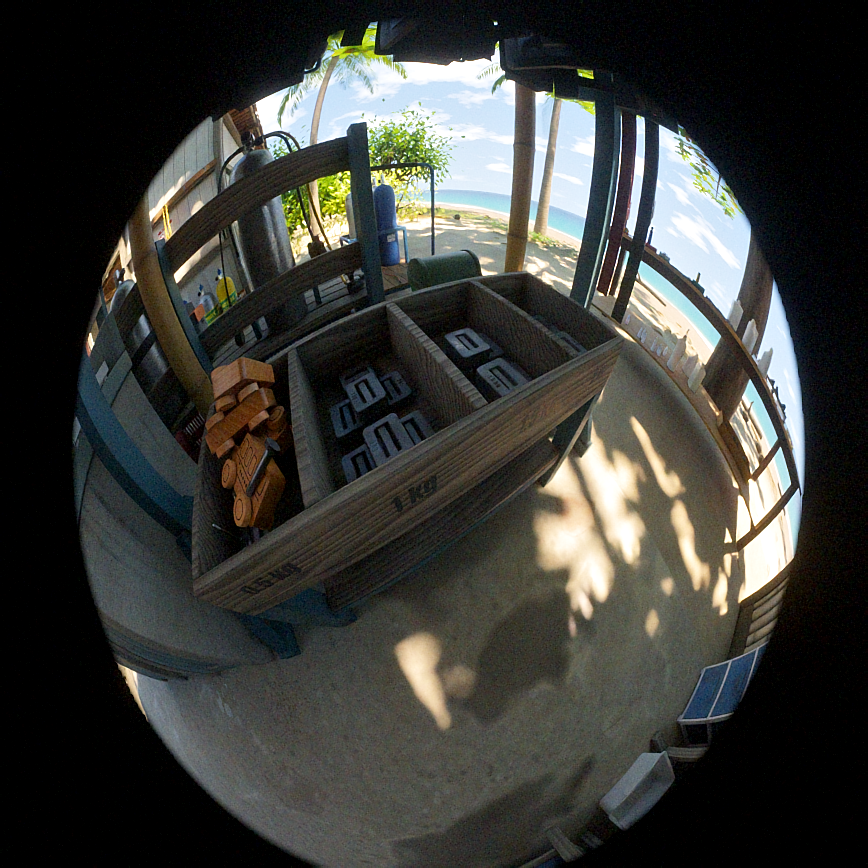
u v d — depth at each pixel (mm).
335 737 403
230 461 260
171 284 223
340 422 389
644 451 920
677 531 678
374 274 658
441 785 326
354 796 266
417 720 465
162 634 125
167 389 398
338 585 507
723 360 833
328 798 232
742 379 623
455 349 436
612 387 1164
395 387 448
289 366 348
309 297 830
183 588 270
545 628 595
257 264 465
